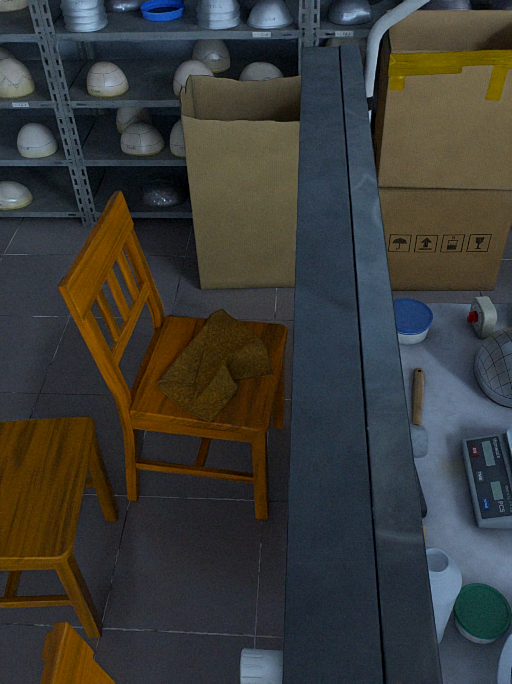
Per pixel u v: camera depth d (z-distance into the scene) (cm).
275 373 190.8
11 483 166.9
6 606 172.1
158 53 322.6
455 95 226.2
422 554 45.9
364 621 42.8
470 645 106.7
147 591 192.8
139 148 300.8
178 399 184.3
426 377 148.4
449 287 281.9
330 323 63.0
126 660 179.2
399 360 59.3
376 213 75.9
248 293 286.9
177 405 183.3
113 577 196.3
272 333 202.7
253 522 207.6
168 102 281.4
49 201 329.6
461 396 144.1
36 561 153.0
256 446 183.3
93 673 103.4
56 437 176.9
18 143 303.6
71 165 304.7
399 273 277.8
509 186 247.3
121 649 181.3
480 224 259.7
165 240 317.1
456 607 107.1
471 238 264.2
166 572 196.8
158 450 228.8
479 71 219.9
